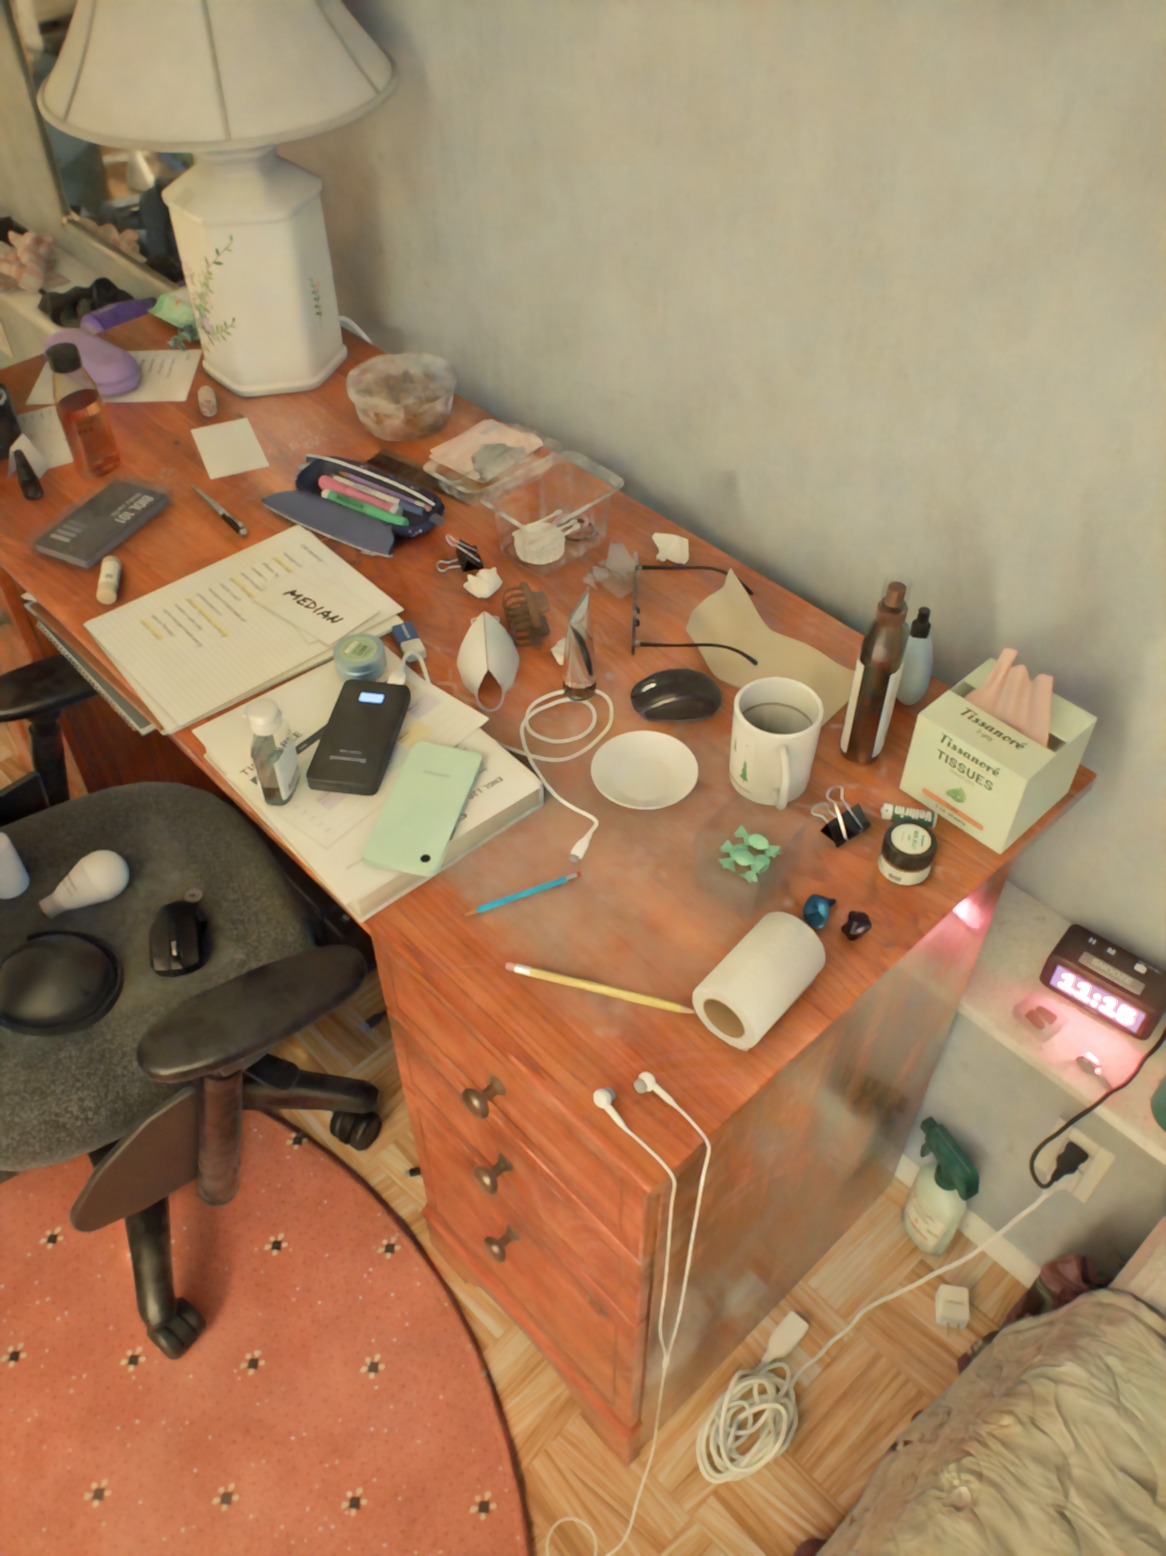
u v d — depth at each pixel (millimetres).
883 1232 1698
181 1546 1444
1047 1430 1061
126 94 1399
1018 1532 1005
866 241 1249
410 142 1697
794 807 1221
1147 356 1098
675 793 1220
